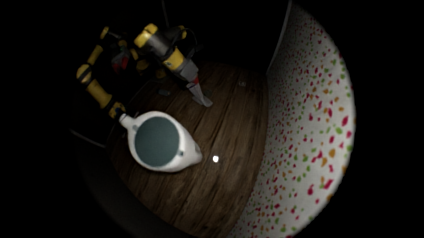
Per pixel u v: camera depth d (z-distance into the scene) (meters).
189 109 0.437
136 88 1.721
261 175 0.246
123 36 0.145
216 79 0.554
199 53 2.509
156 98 0.494
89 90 0.101
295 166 0.121
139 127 0.133
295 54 0.184
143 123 0.138
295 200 0.065
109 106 0.206
